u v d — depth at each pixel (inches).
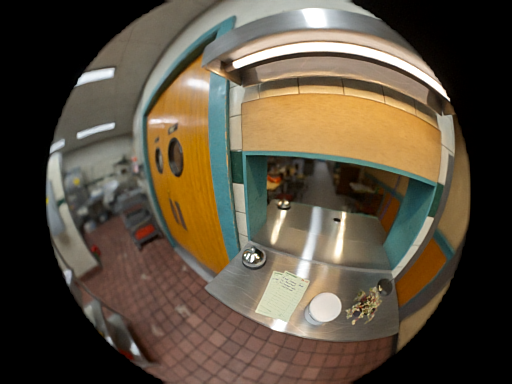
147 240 61.19
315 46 3.05
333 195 139.79
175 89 18.76
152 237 65.51
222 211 17.57
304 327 5.68
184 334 16.17
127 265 35.06
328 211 25.17
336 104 7.15
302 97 8.33
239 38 2.90
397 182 40.13
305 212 25.47
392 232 10.42
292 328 5.83
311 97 7.95
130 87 22.03
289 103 9.12
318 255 14.02
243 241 18.77
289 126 10.01
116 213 80.07
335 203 117.95
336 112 7.46
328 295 7.10
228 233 18.85
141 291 25.77
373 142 6.62
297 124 9.59
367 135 6.73
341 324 4.68
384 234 14.19
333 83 6.30
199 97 16.09
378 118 5.50
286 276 11.98
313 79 6.98
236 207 16.76
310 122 8.96
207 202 23.75
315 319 5.36
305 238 17.69
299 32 2.38
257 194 17.49
